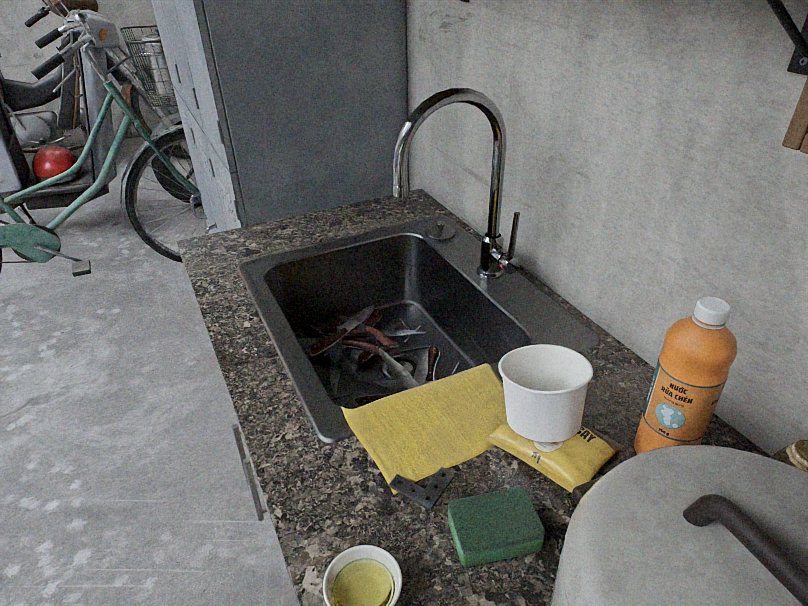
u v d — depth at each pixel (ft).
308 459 2.465
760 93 2.094
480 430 2.582
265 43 3.932
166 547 5.177
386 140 4.702
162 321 7.991
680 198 2.512
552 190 3.276
